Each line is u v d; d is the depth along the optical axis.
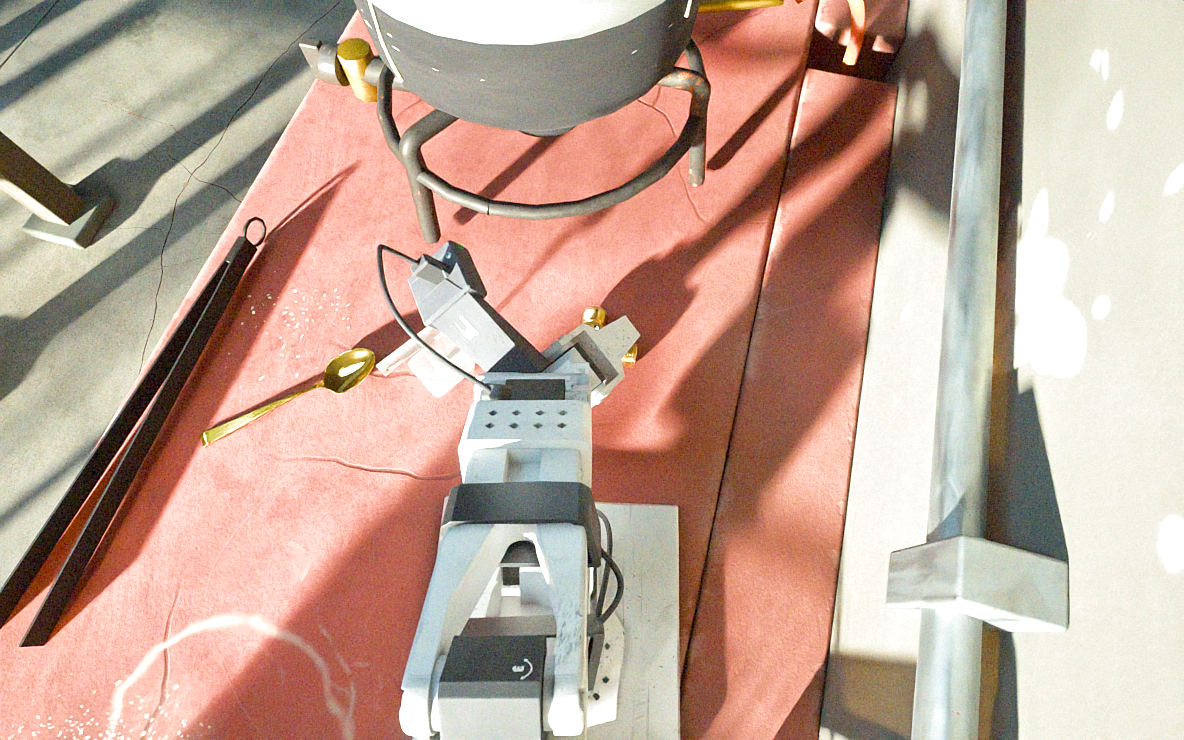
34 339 1.327
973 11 0.354
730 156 0.571
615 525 0.432
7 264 1.397
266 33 1.669
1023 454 0.259
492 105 0.374
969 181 0.305
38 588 0.430
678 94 0.600
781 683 0.407
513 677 0.175
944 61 0.489
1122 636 0.187
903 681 0.309
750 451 0.466
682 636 0.419
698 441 0.469
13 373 1.297
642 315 0.509
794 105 0.596
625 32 0.342
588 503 0.237
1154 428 0.195
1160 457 0.190
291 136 0.580
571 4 0.318
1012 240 0.312
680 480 0.458
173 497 0.453
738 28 0.633
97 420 1.259
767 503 0.452
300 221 0.544
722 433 0.472
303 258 0.530
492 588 0.261
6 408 1.268
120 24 1.682
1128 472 0.201
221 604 0.426
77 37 1.663
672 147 0.467
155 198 1.465
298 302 0.514
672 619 0.409
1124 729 0.178
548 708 0.176
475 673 0.177
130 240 1.421
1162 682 0.170
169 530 0.444
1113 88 0.261
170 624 0.421
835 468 0.461
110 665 0.411
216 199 1.464
